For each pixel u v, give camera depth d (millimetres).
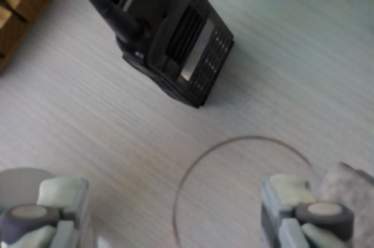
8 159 647
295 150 592
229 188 598
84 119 638
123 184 619
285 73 605
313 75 599
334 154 584
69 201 238
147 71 533
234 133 606
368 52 593
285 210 235
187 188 606
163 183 611
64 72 650
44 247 212
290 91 601
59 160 636
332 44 601
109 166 625
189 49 553
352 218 228
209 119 612
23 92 656
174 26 523
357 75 591
